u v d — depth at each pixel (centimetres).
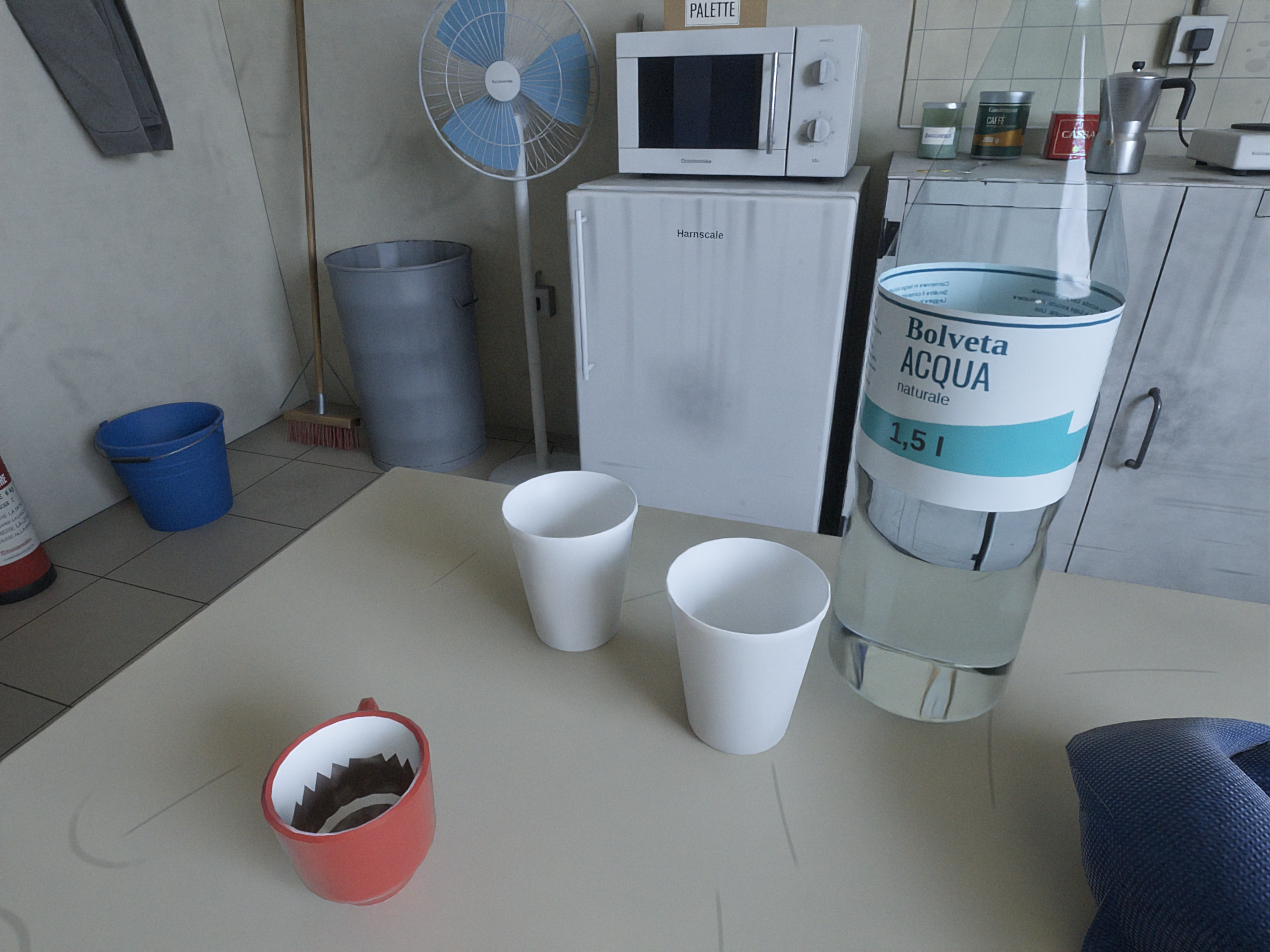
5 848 29.2
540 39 189.7
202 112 214.3
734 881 27.7
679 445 157.7
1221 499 131.0
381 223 229.8
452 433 215.6
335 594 44.0
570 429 241.8
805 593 33.0
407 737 27.9
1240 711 34.7
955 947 25.4
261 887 27.7
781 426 148.1
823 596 31.2
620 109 146.0
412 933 26.1
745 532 49.5
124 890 27.6
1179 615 41.0
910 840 29.1
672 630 40.7
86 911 26.9
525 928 26.2
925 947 25.4
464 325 207.4
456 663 38.6
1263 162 120.3
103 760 33.1
